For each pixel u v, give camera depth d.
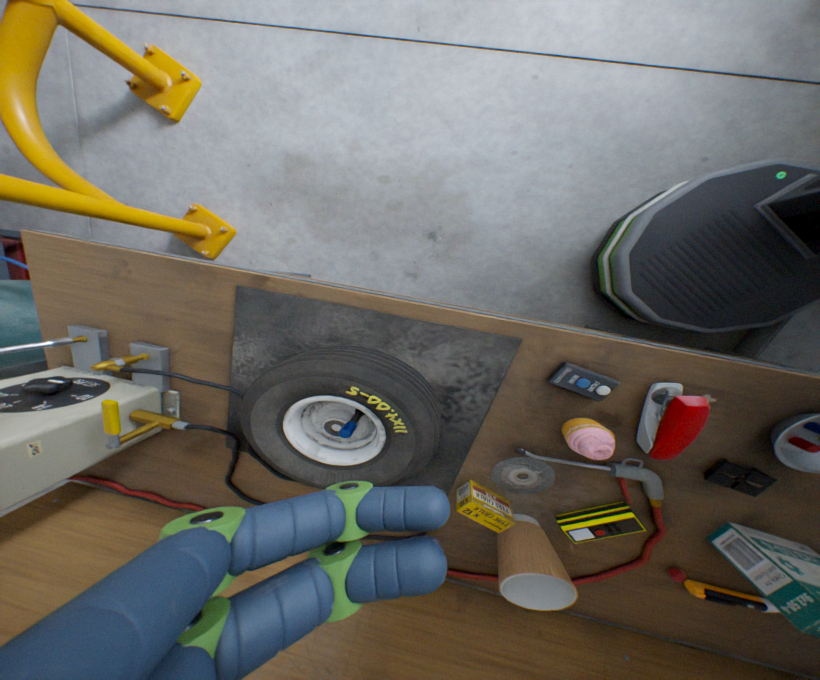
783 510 0.406
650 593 0.494
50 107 1.181
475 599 0.536
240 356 0.449
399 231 1.142
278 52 1.003
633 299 0.868
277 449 0.374
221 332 0.445
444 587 0.548
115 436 0.381
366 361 0.332
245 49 1.014
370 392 0.321
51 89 1.157
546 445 0.427
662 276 0.834
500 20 0.890
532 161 1.000
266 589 0.061
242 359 0.450
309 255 1.229
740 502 0.411
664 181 0.964
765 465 0.387
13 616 0.406
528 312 1.174
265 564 0.064
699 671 0.486
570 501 0.454
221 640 0.052
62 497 0.590
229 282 0.414
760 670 0.503
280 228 1.208
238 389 0.471
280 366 0.347
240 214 1.214
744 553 0.391
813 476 0.383
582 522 0.434
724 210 0.761
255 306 0.415
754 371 0.350
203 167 1.171
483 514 0.426
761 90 0.857
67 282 0.456
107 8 1.037
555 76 0.915
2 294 0.806
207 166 1.168
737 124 0.890
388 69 0.973
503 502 0.456
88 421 0.391
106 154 1.212
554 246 1.079
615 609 0.519
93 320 0.474
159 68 1.047
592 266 0.998
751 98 0.866
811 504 0.396
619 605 0.514
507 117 0.969
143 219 0.963
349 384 0.321
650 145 0.938
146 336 0.469
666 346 0.365
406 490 0.082
